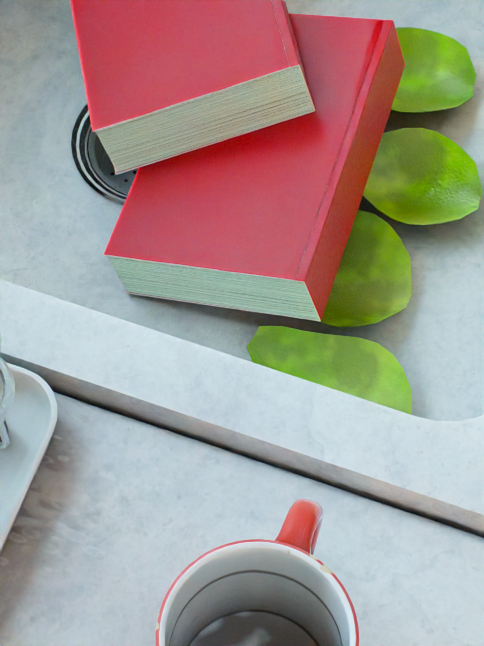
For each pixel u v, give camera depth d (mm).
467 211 1017
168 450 769
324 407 764
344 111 969
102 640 727
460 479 748
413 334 987
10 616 732
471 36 1090
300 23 1016
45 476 763
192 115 958
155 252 950
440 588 740
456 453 754
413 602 736
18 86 1068
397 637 729
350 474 752
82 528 751
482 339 984
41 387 762
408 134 1028
